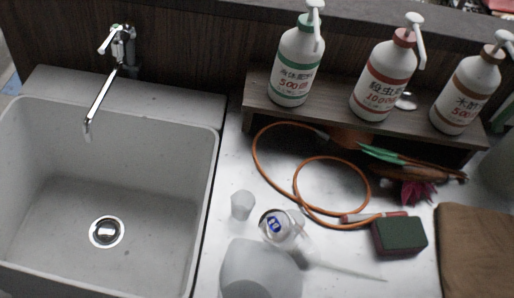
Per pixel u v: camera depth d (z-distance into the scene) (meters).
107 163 1.090
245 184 0.817
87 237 1.040
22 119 0.998
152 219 1.080
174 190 1.113
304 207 0.773
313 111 0.831
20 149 1.008
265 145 0.887
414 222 0.732
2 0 0.967
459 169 0.854
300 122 0.927
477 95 0.706
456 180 0.834
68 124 1.008
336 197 0.803
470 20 0.832
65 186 1.141
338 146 0.892
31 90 0.980
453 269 0.683
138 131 0.972
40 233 1.042
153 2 0.881
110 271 0.982
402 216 0.741
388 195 0.808
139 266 0.993
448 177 0.839
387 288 0.675
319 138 0.906
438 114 0.790
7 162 0.959
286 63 0.756
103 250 1.018
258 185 0.817
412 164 0.790
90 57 1.048
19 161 1.011
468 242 0.723
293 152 0.876
